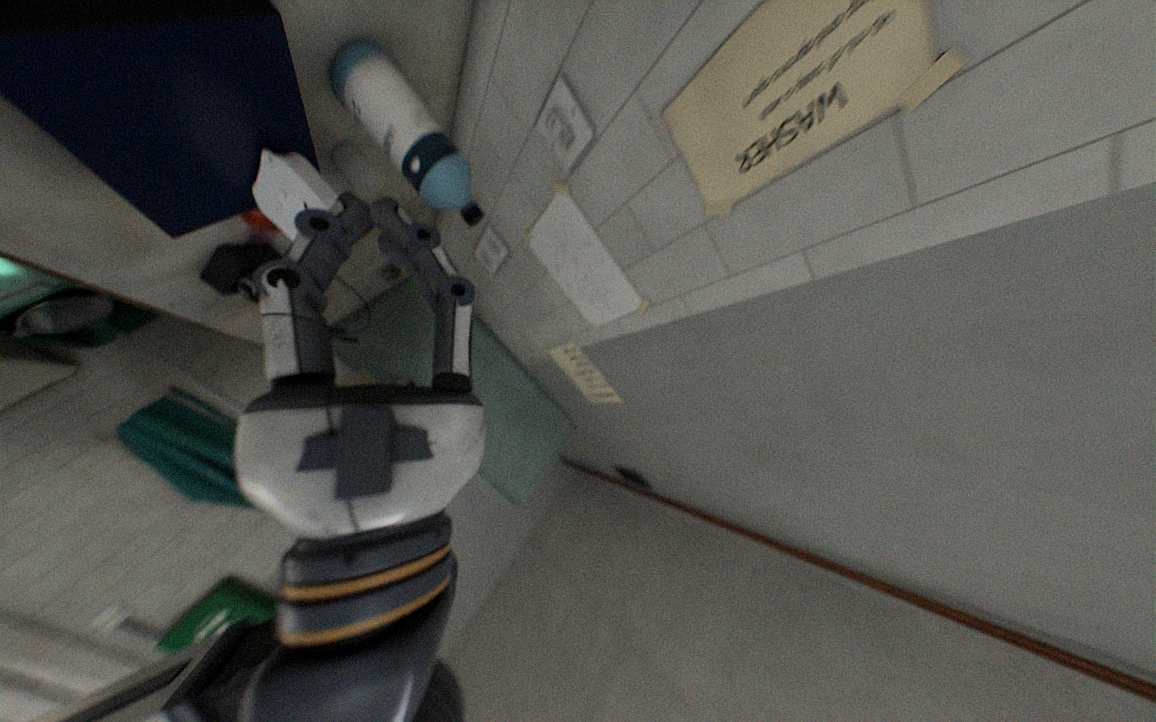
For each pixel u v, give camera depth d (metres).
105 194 0.300
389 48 0.382
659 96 0.366
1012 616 0.632
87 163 0.218
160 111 0.222
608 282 0.652
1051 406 0.350
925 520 0.590
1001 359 0.347
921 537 0.629
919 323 0.370
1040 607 0.570
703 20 0.300
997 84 0.232
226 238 0.443
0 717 1.776
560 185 0.546
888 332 0.397
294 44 0.309
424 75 0.454
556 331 0.965
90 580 1.235
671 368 0.737
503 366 1.371
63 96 0.185
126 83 0.199
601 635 1.383
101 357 1.276
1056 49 0.210
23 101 0.177
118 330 1.175
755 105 0.319
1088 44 0.203
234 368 1.487
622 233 0.541
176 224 0.299
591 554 1.772
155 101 0.216
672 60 0.336
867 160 0.300
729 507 1.128
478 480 2.101
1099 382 0.312
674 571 1.386
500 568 2.155
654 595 1.364
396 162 0.399
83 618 1.222
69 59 0.176
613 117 0.414
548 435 1.479
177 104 0.226
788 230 0.384
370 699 0.090
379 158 0.531
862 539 0.761
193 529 1.390
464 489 2.048
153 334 1.355
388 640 0.098
